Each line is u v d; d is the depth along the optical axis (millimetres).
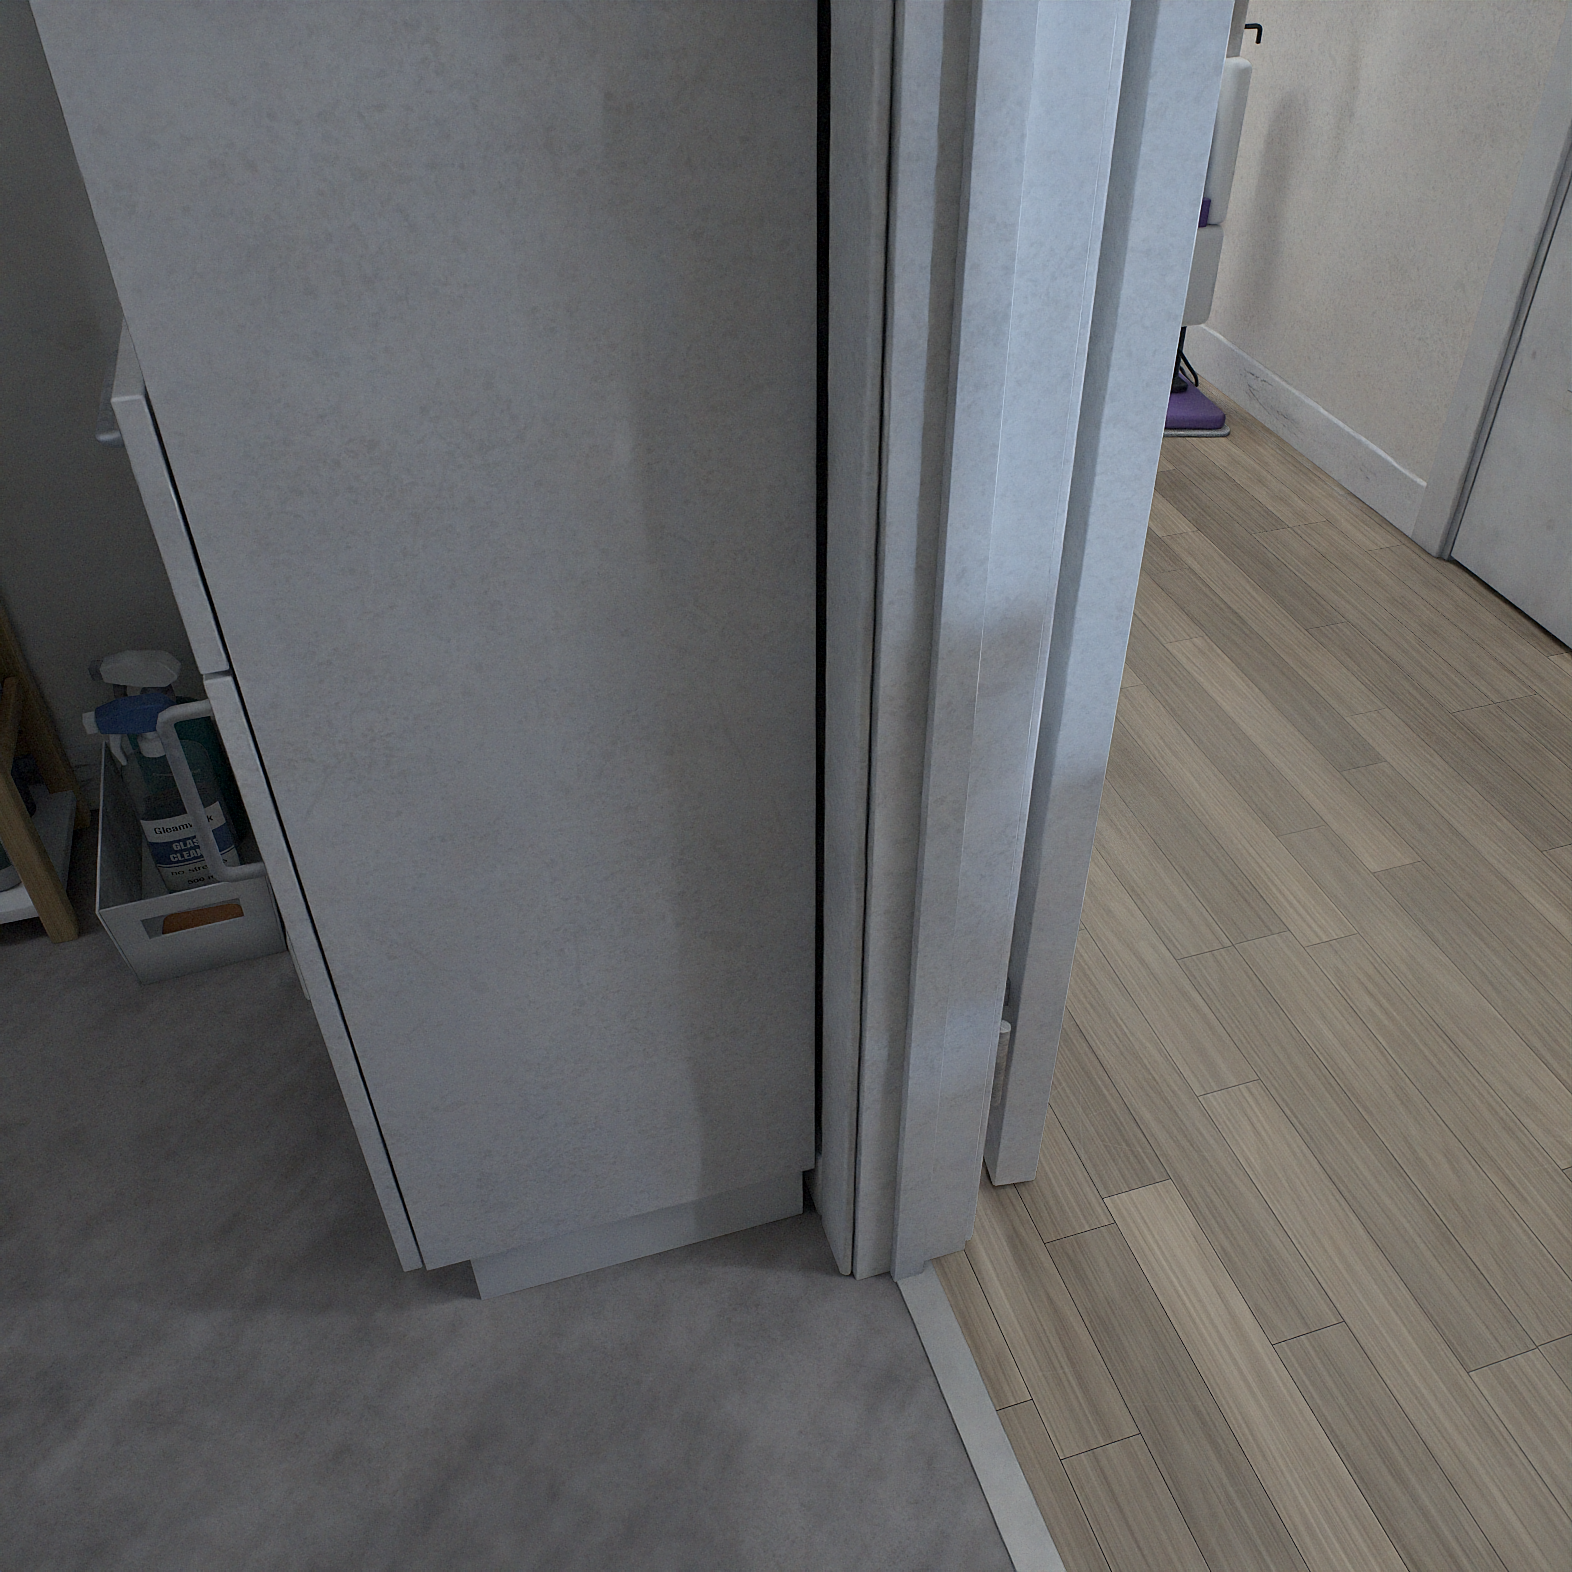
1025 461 751
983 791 896
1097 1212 1274
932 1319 1193
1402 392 2147
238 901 1589
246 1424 1130
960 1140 1135
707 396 755
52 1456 1110
